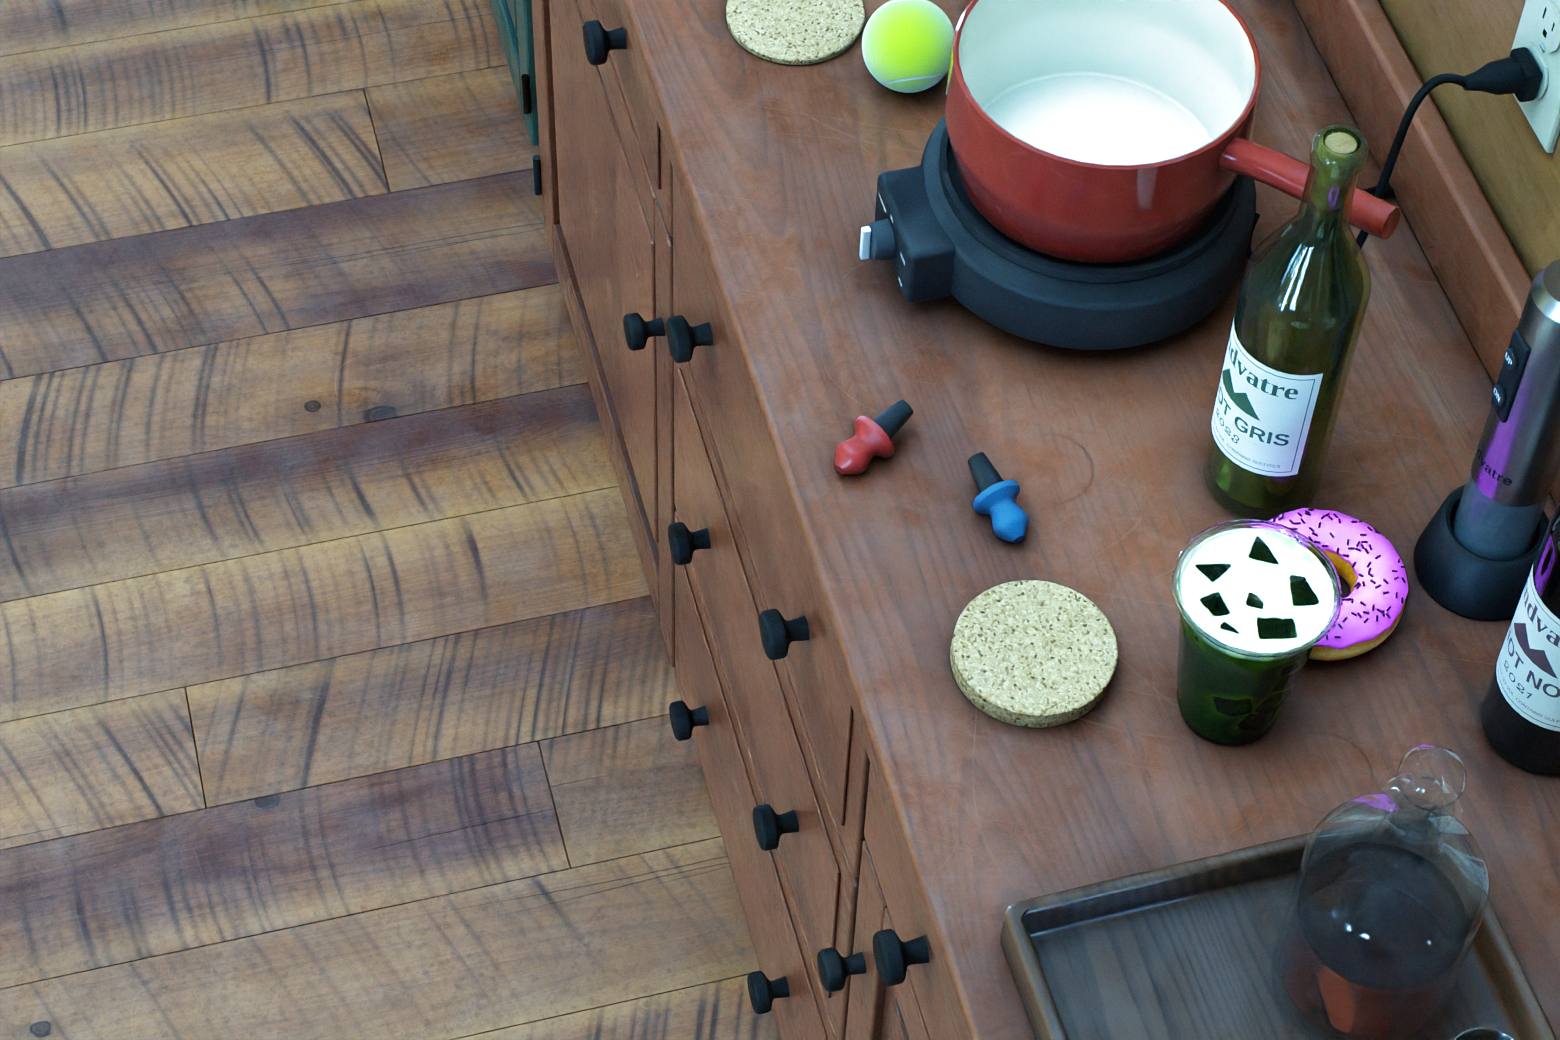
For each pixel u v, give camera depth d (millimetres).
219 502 2995
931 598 1854
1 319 3130
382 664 2883
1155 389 1962
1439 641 1846
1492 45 1930
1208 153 1857
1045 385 1961
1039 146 1983
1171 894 1712
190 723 2835
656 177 2291
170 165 3271
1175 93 2009
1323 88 2136
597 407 2930
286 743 2825
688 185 2063
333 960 2688
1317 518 1858
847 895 2086
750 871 2500
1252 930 1710
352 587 2937
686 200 2074
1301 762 1790
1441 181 1988
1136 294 1922
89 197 3239
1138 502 1905
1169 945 1702
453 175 3275
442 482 3019
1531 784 1785
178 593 2926
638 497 2799
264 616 2913
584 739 2838
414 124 3320
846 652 1829
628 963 2695
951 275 1964
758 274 2012
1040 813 1762
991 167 1883
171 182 3256
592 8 2469
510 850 2763
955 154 1925
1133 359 1977
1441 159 1992
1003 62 1998
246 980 2673
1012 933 1675
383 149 3295
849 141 2089
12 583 2927
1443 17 1994
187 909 2715
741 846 2524
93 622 2902
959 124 1898
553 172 2950
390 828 2773
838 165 2075
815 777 2122
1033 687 1794
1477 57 1955
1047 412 1947
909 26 2069
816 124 2098
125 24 3401
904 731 1794
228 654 2884
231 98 3336
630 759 2827
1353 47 2090
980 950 1706
